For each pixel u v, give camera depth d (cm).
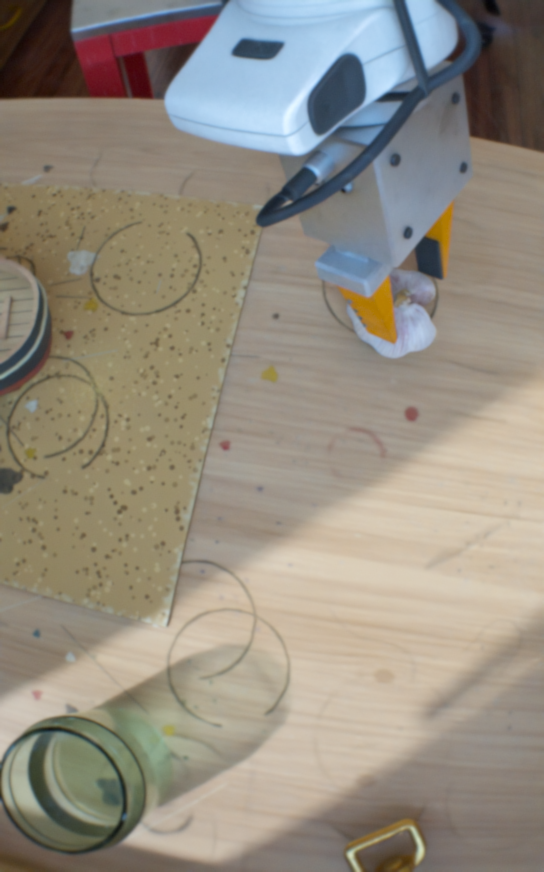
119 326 43.9
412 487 40.3
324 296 44.6
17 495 40.1
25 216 47.4
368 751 35.1
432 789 34.1
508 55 156.2
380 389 42.4
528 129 146.1
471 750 34.8
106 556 38.8
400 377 42.7
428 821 33.4
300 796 34.2
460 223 46.7
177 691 36.4
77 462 40.8
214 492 40.4
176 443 41.1
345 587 38.4
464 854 32.6
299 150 21.9
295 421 41.8
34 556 38.8
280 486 40.4
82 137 50.4
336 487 40.4
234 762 35.0
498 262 45.6
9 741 35.2
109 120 50.9
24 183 48.5
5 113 52.0
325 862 32.7
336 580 38.5
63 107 51.8
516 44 158.1
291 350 43.4
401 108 22.9
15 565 38.6
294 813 33.9
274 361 43.2
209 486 40.5
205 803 34.1
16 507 39.9
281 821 33.7
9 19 136.7
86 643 37.4
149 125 50.5
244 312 44.4
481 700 35.9
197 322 43.9
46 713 35.9
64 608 38.1
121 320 44.1
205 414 41.7
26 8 142.5
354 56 21.2
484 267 45.4
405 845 33.0
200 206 47.1
